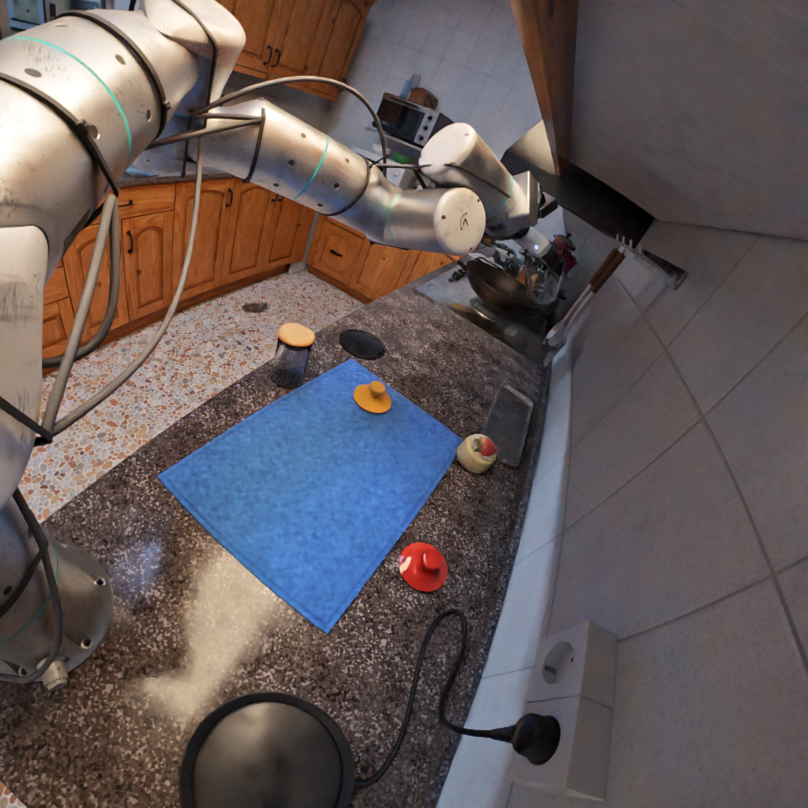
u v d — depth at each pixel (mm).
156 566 359
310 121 2387
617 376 587
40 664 207
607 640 241
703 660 162
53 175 111
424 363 909
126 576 332
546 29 135
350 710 338
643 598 249
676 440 331
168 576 358
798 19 71
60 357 163
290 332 599
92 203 150
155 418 1418
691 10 101
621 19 136
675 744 139
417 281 1294
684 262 518
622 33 149
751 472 210
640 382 487
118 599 311
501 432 832
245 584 397
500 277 1395
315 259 2768
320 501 524
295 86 1705
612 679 216
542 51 153
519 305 1166
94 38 121
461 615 476
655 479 333
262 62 1401
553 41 155
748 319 290
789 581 140
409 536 548
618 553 321
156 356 1650
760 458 207
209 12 193
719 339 331
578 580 357
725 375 295
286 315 2361
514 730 204
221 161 327
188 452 484
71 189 124
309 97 2180
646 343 532
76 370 1360
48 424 128
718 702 135
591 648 231
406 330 993
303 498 515
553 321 1544
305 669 354
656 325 525
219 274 2021
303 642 377
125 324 1605
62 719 208
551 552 458
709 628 173
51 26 106
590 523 410
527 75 1812
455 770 289
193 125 271
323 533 490
